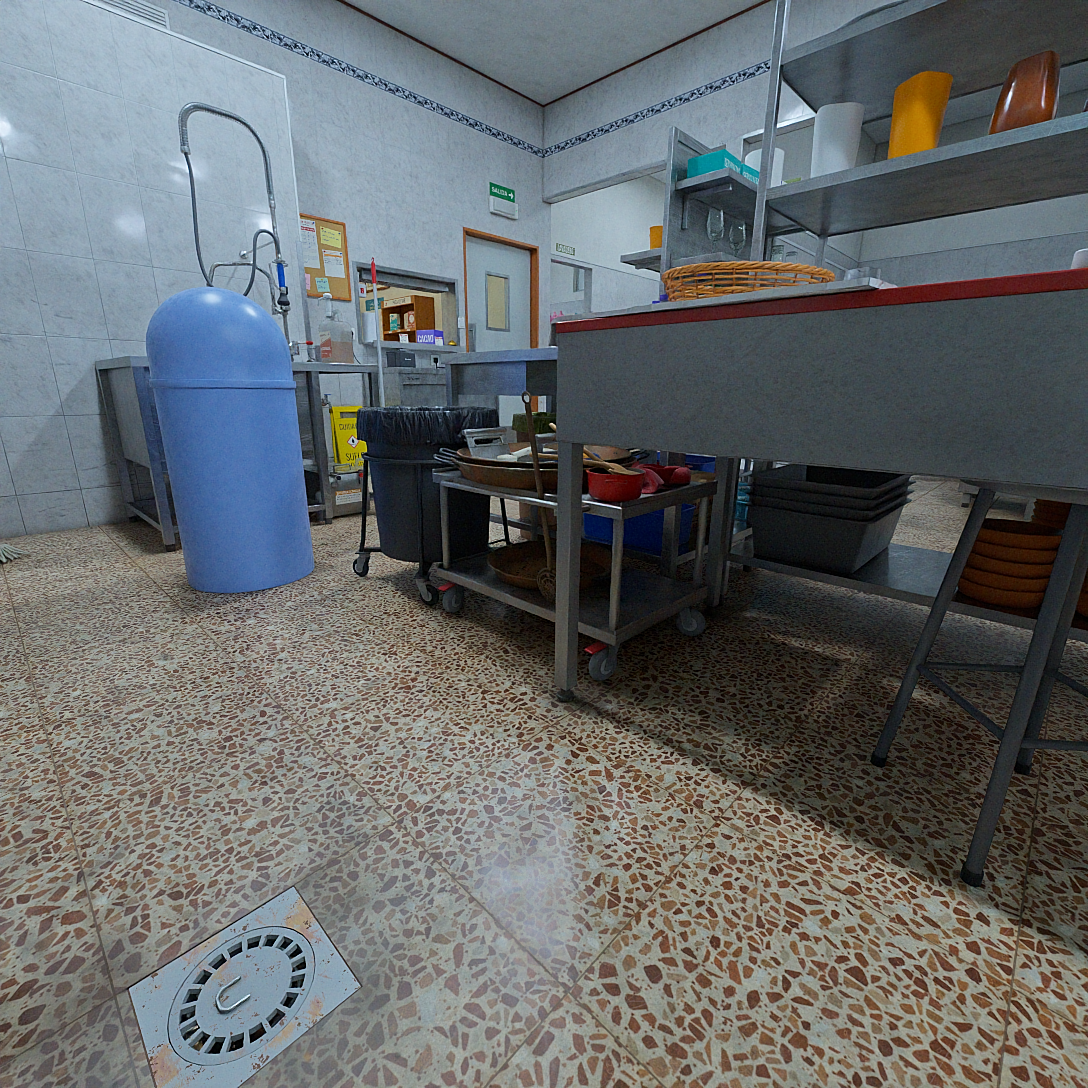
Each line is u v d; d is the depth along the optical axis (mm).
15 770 1076
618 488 1284
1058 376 617
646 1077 603
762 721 1250
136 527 2924
